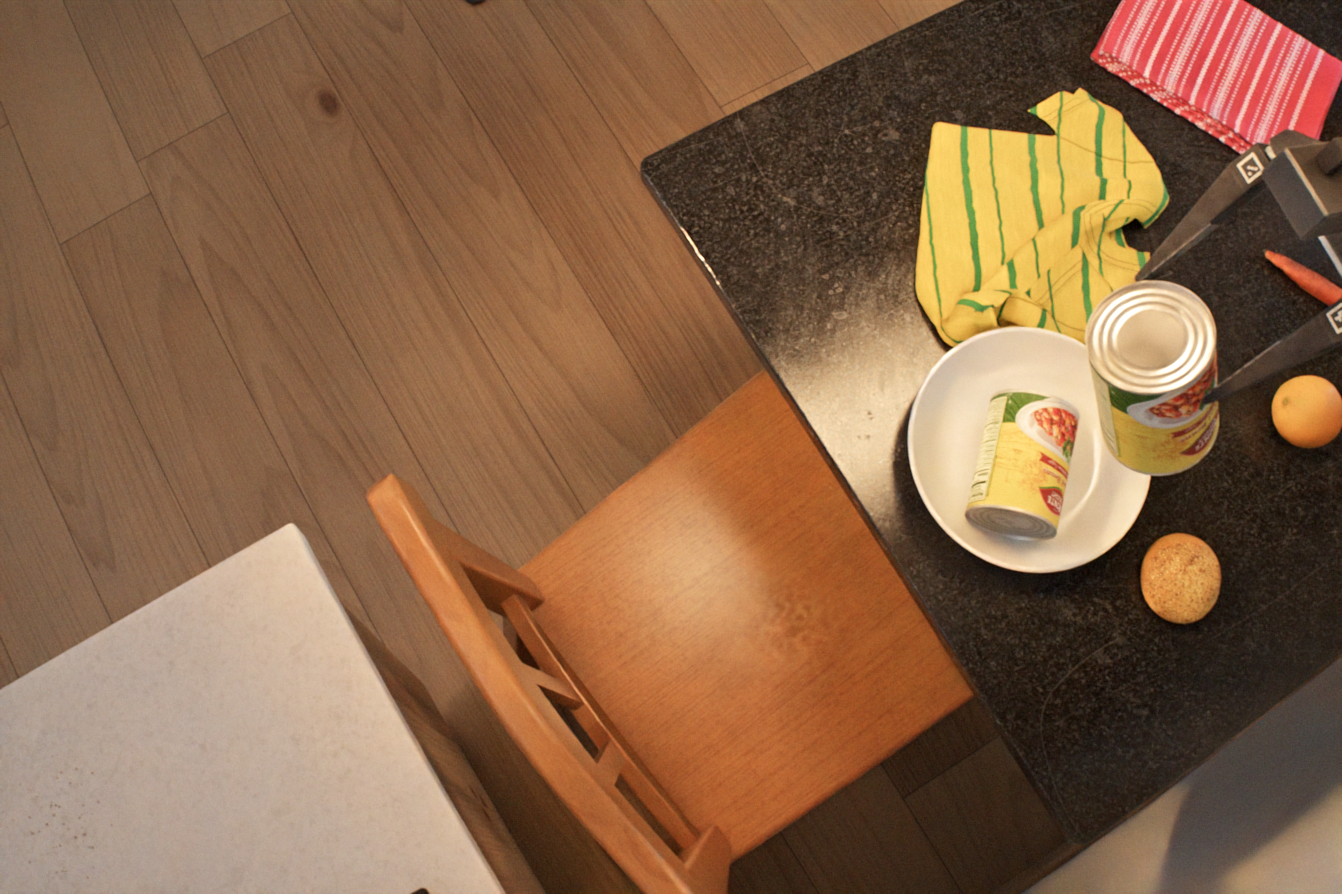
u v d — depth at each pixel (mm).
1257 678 1168
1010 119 1311
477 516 1943
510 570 1352
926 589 1178
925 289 1240
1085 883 1578
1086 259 1257
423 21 2164
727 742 1424
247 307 2015
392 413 1980
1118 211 1259
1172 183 1301
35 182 2059
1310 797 1276
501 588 1275
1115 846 1673
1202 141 1317
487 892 949
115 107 2101
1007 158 1293
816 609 1468
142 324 2000
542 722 994
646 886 980
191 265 2030
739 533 1487
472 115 2119
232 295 2019
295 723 976
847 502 1502
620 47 2165
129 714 970
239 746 968
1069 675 1162
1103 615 1178
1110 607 1181
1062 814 1128
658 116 2133
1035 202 1279
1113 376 799
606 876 1813
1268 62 1337
